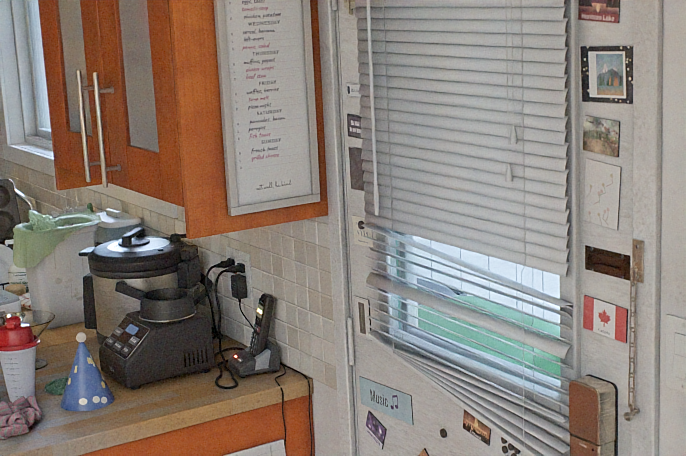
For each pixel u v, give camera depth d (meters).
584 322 1.948
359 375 2.578
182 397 2.664
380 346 2.408
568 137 1.899
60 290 3.224
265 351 2.785
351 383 2.601
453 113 2.104
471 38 2.031
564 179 1.891
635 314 1.813
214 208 2.404
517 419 2.088
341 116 2.478
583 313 1.947
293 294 2.755
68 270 3.226
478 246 2.104
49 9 2.861
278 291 2.814
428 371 2.280
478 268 2.116
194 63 2.331
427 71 2.151
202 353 2.792
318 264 2.640
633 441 1.876
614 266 1.873
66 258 3.216
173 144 2.380
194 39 2.323
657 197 1.763
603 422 1.906
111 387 2.751
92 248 3.079
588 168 1.887
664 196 1.765
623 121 1.811
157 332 2.722
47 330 3.223
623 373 1.895
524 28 1.915
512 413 2.110
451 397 2.227
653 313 1.799
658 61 1.720
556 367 3.053
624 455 1.922
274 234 2.787
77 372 2.622
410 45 2.183
